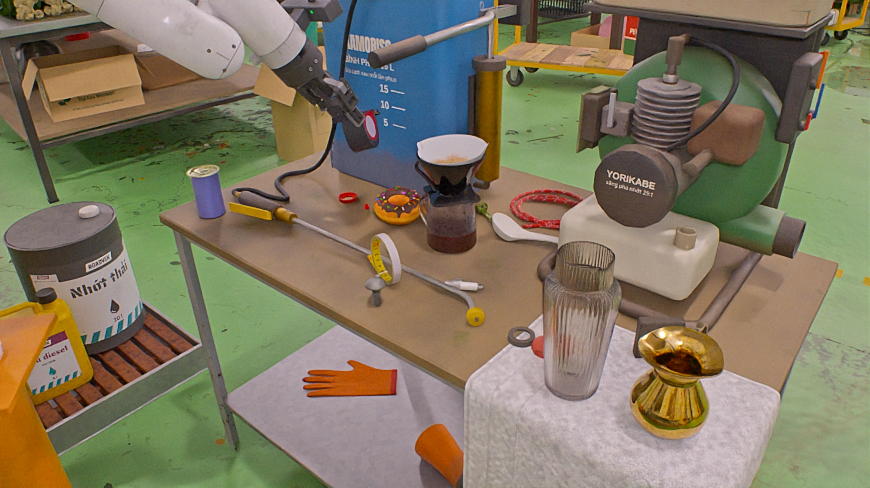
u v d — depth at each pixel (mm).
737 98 863
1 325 934
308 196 1297
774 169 880
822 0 749
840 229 2498
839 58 5104
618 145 1002
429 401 1474
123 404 1641
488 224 1173
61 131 2850
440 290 983
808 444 1527
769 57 906
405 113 1198
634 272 905
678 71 902
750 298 945
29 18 2623
